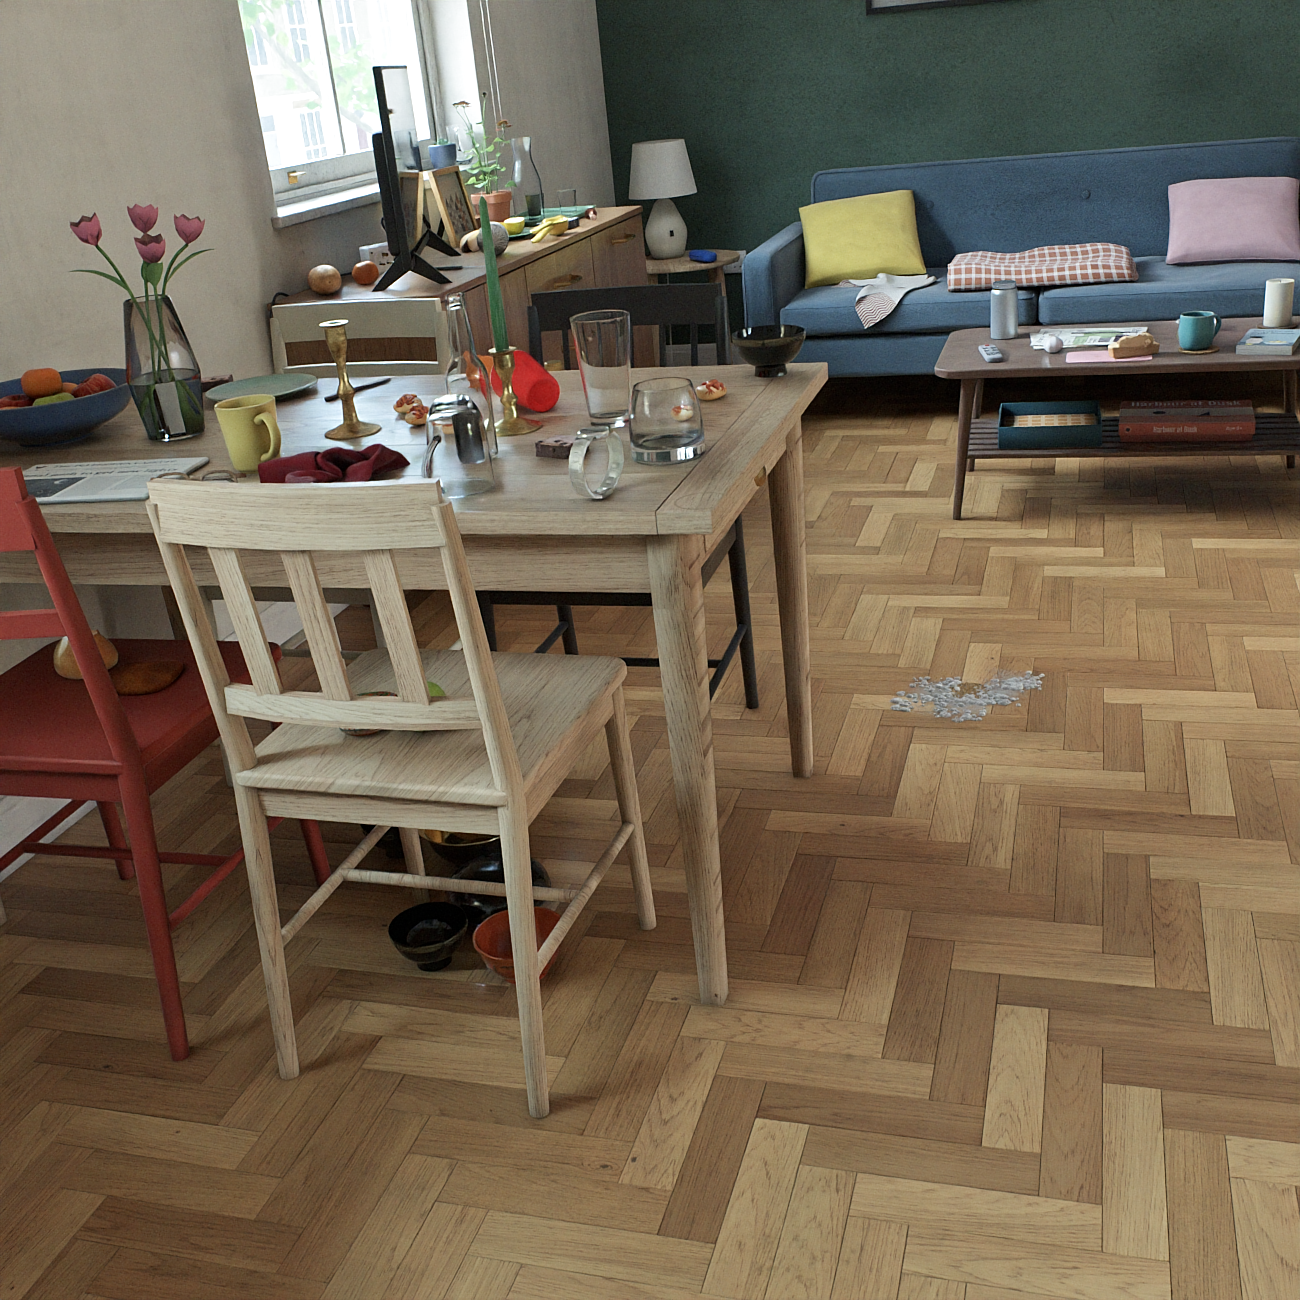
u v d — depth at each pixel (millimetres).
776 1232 1627
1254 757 2531
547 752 1793
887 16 5156
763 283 4768
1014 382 5271
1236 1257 1535
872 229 5009
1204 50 4920
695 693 1821
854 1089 1835
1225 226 4634
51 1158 1855
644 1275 1588
